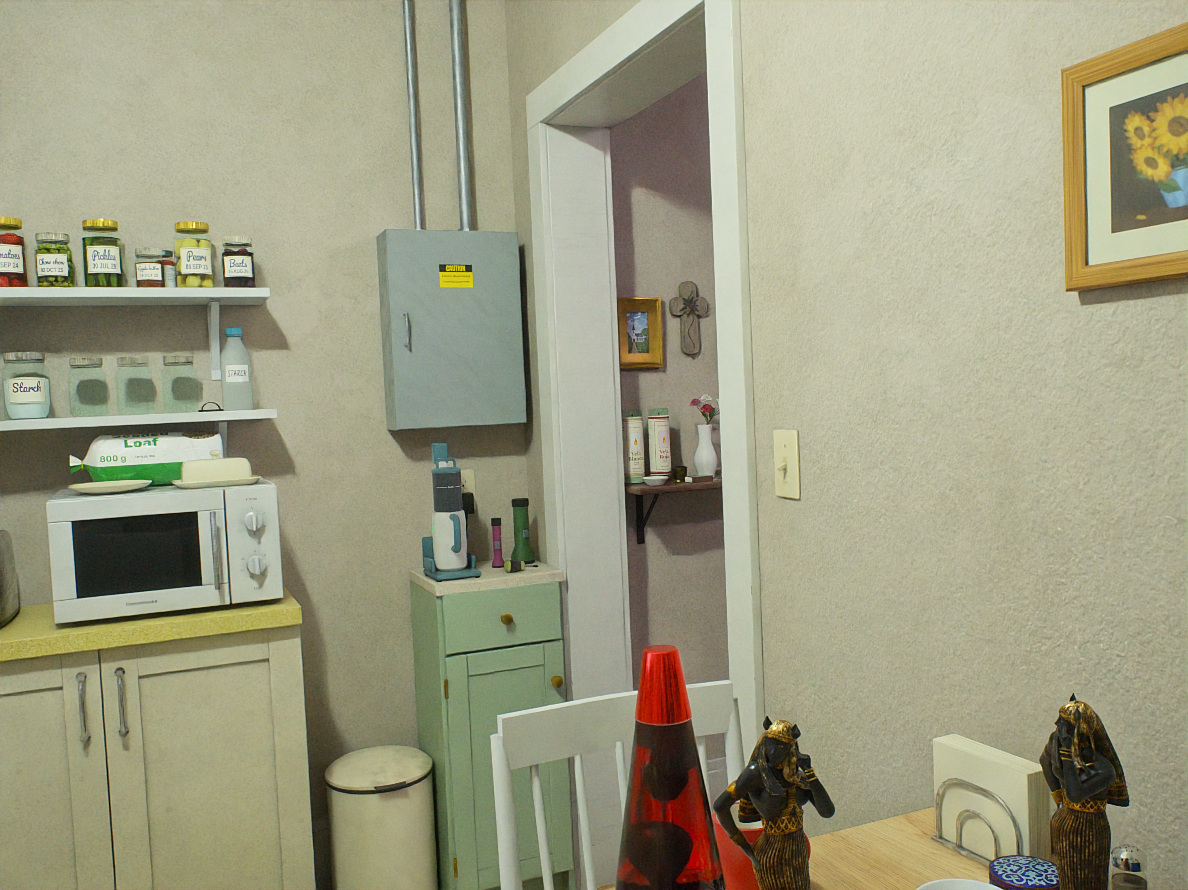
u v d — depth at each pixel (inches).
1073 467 47.80
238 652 89.78
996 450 52.08
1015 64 49.46
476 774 102.79
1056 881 43.80
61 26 97.05
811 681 68.19
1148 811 45.26
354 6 107.73
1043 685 50.23
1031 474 50.10
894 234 58.06
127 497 86.54
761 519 72.57
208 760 89.37
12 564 91.30
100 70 98.48
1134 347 44.48
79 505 85.11
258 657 90.46
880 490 60.54
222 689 89.64
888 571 60.33
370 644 110.59
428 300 106.89
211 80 102.44
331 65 107.00
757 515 72.92
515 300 110.67
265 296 97.58
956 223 53.64
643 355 114.99
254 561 89.76
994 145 50.96
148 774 87.49
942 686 56.75
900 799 60.61
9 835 83.48
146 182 100.40
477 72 113.22
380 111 109.16
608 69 89.06
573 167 106.29
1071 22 46.40
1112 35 44.53
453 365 108.18
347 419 108.84
